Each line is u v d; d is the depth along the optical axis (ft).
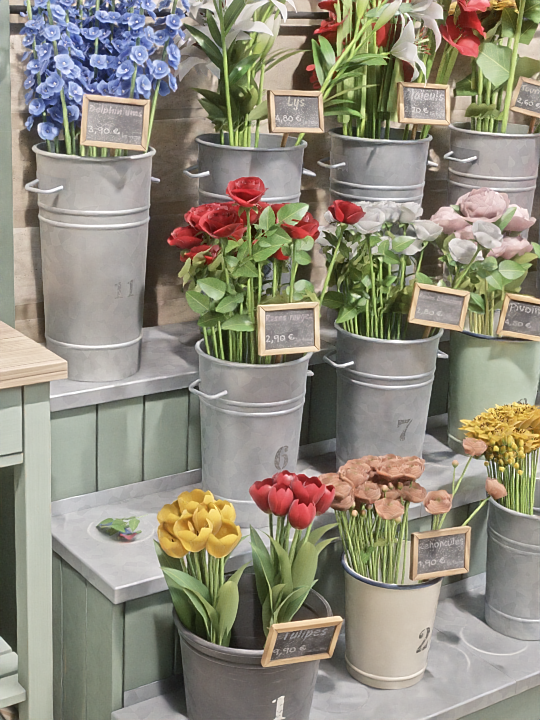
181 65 7.460
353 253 7.374
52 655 6.755
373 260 7.086
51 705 6.841
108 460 7.258
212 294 6.492
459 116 9.468
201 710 6.299
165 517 6.175
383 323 7.785
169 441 7.477
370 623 6.807
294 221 6.326
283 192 7.449
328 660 7.196
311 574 6.464
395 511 6.336
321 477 6.835
